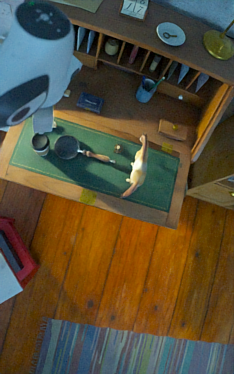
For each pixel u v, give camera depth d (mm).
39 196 1566
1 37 1062
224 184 1321
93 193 876
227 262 1765
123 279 1584
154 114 985
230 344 1654
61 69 310
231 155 1175
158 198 924
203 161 1477
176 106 1016
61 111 905
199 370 1567
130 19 716
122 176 909
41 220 1543
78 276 1529
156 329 1567
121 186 902
